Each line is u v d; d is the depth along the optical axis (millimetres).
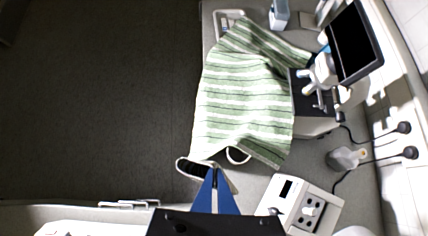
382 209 611
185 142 1561
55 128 1508
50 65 1698
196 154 654
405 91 481
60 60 1721
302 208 524
